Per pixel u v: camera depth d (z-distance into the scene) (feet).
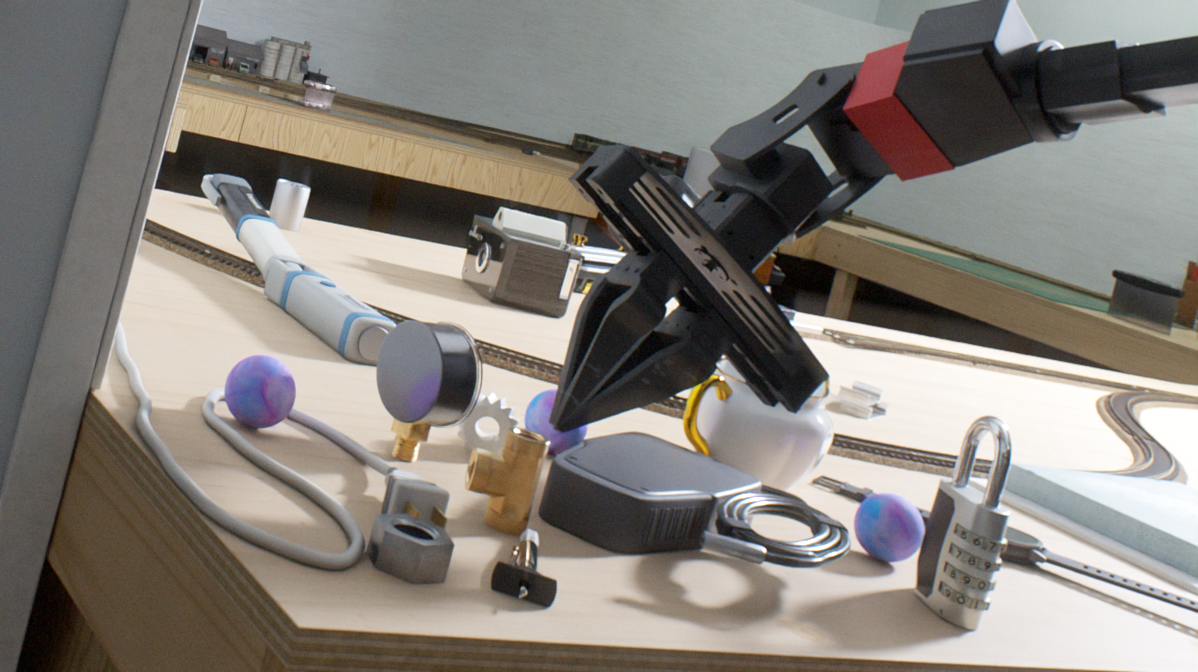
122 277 2.497
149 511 2.206
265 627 1.839
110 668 2.423
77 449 2.499
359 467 2.466
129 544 2.240
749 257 2.433
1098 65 2.162
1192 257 12.213
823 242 12.424
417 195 13.792
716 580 2.356
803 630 2.223
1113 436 4.933
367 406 2.867
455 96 13.755
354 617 1.845
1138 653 2.534
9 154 2.419
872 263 11.938
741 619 2.202
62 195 2.463
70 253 2.455
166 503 2.155
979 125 2.311
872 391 4.238
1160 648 2.597
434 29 13.588
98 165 2.458
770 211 2.435
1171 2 12.958
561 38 14.154
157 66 2.480
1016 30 2.266
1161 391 6.393
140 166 2.487
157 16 2.471
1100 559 3.151
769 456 2.867
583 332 2.436
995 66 2.237
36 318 2.468
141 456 2.265
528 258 4.383
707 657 2.043
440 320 3.926
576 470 2.429
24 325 2.461
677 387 2.361
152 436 2.283
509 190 10.776
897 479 3.431
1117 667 2.426
